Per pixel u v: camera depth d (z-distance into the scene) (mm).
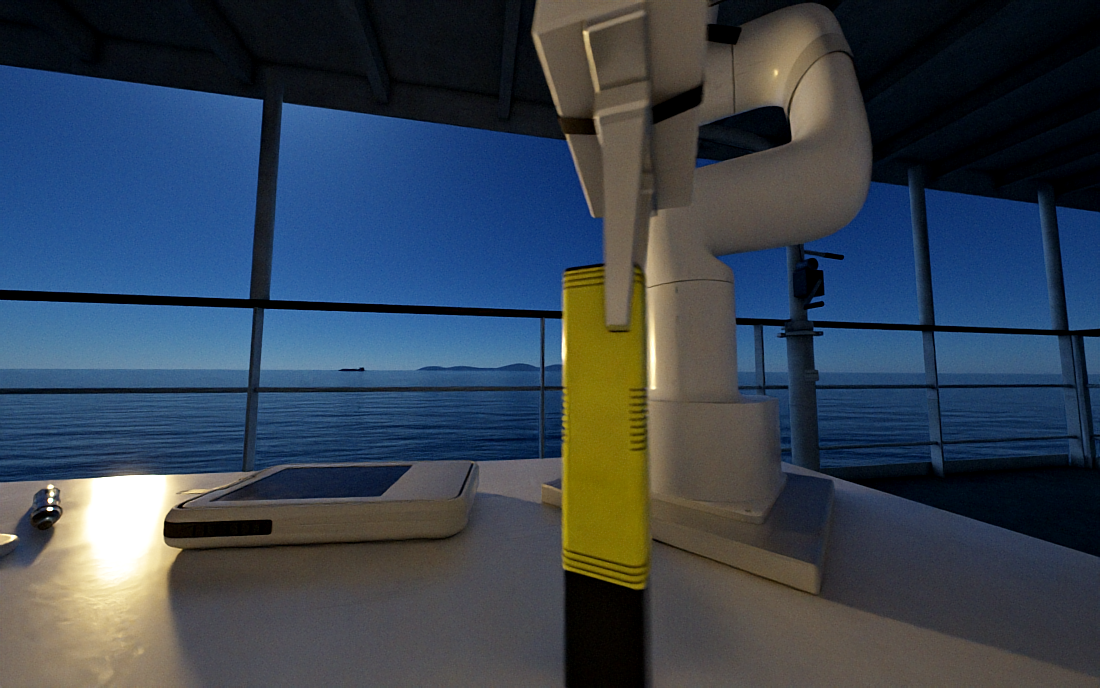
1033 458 2636
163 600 172
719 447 253
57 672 131
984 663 137
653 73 127
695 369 280
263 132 1710
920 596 177
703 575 195
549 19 116
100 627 154
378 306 1748
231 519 215
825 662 137
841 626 156
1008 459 2587
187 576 192
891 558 214
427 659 137
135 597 174
